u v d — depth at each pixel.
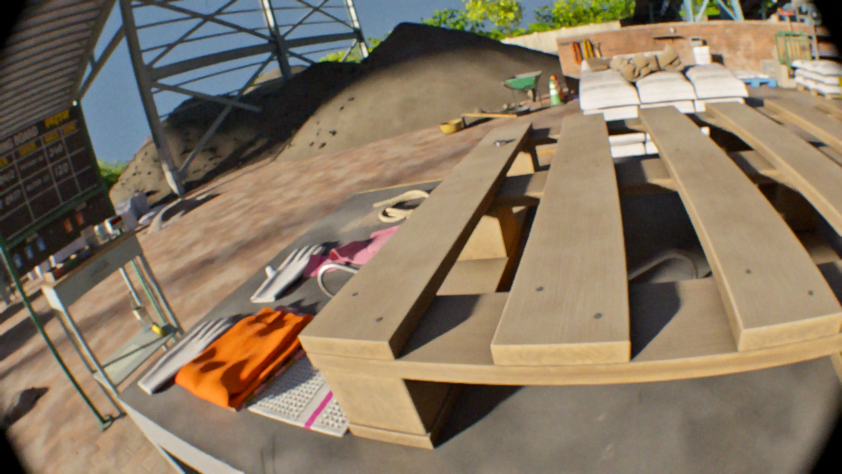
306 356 0.588
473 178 0.661
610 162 0.556
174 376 0.620
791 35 4.812
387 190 1.311
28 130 1.486
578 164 0.585
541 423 0.368
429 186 1.219
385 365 0.338
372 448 0.398
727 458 0.238
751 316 0.208
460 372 0.309
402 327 0.345
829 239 0.395
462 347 0.325
